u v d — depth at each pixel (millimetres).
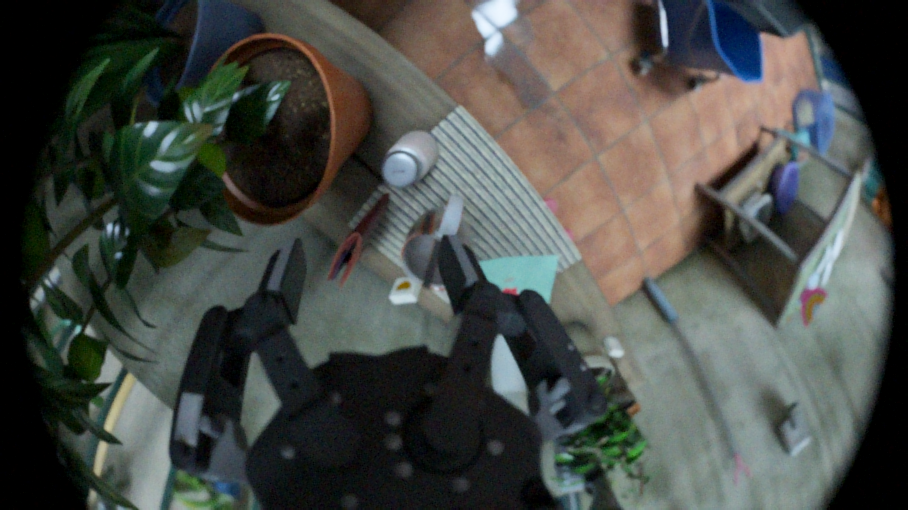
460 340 71
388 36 563
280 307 78
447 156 306
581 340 459
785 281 463
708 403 603
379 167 320
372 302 413
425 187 335
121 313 87
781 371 350
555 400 73
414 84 249
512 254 401
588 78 624
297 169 185
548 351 81
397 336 414
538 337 86
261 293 72
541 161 849
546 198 931
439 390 56
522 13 498
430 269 339
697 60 310
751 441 330
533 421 62
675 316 918
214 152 70
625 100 648
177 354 136
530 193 335
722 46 240
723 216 871
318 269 357
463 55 618
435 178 326
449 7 498
